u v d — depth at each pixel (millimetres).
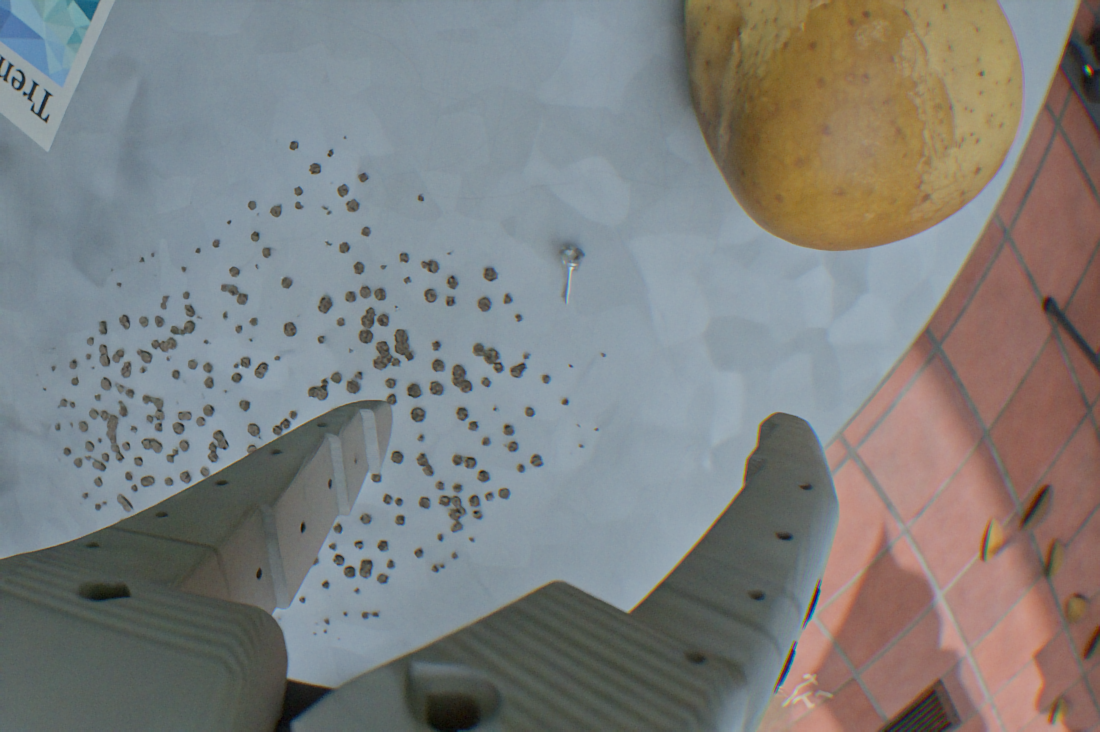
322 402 201
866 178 66
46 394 274
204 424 229
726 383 128
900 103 58
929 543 459
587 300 149
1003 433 364
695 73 103
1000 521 349
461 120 161
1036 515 282
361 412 101
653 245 136
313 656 220
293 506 83
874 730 475
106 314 246
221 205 209
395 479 190
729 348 127
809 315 112
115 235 236
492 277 163
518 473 167
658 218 134
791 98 74
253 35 191
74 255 249
